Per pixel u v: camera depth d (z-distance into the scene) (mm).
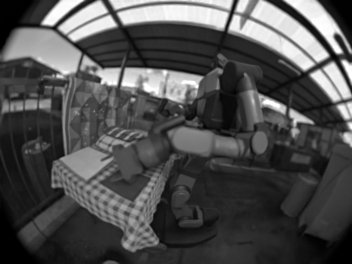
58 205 436
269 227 775
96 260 256
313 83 3262
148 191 463
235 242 675
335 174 336
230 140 327
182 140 272
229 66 358
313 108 5207
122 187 426
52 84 381
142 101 1738
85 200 321
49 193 411
